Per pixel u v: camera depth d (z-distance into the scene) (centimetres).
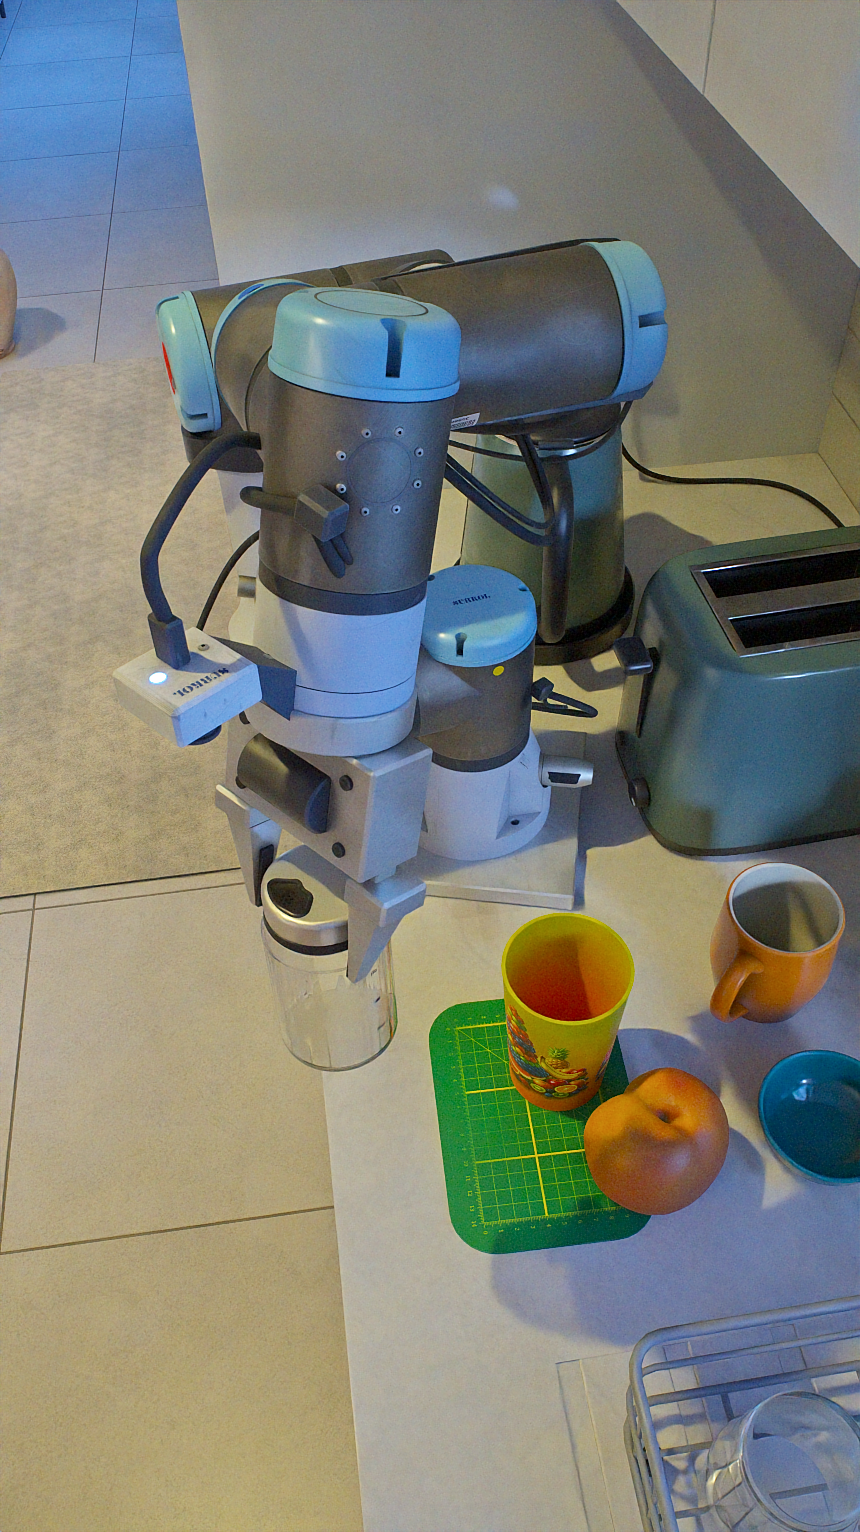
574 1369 68.2
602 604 107.6
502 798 88.5
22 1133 176.1
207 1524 140.9
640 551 120.3
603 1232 73.1
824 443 129.8
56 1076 182.4
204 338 62.4
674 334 119.0
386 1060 81.9
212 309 62.9
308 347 36.7
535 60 98.6
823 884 79.6
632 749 94.8
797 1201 74.4
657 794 90.9
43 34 555.9
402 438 38.0
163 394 320.5
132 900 205.1
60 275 374.3
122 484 291.3
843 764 86.7
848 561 89.5
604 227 109.9
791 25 50.6
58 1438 147.6
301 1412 149.2
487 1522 62.9
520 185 106.0
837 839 94.2
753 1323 57.8
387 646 42.1
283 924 49.6
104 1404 150.3
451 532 123.3
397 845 46.3
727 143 105.8
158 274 372.6
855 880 91.4
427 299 45.6
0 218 406.9
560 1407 66.7
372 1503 63.6
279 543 40.4
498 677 80.3
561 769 90.7
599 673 108.1
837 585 85.9
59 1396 151.0
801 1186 75.1
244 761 46.6
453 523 124.3
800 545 89.3
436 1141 77.8
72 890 206.9
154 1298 159.3
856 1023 82.9
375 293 40.0
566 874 90.3
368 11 94.2
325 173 102.9
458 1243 73.2
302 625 41.2
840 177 48.0
